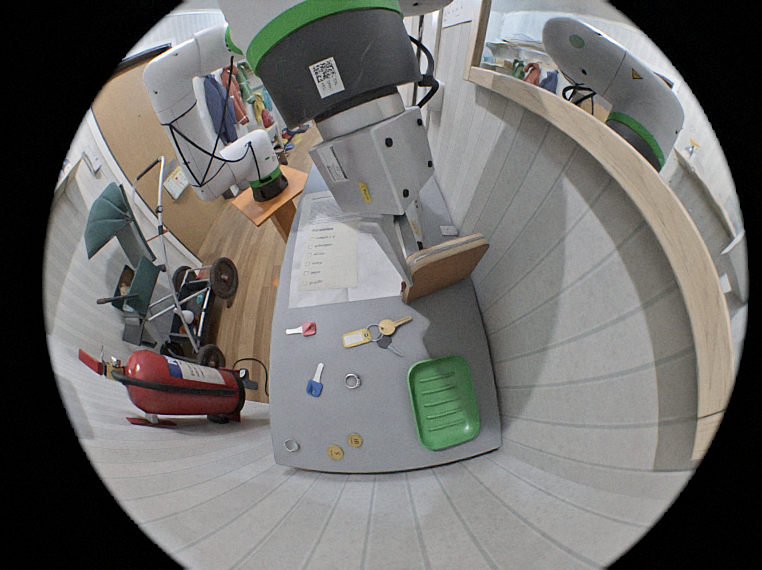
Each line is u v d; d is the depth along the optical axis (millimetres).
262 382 945
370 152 100
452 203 413
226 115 1072
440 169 453
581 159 97
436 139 440
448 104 318
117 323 358
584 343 119
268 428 424
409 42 57
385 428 226
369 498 148
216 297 1171
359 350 276
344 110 85
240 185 1697
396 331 291
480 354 277
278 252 1372
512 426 211
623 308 81
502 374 256
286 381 246
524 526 53
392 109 93
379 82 65
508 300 245
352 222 386
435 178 504
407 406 242
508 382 238
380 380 257
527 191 180
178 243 984
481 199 288
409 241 368
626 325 77
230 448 213
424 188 448
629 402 58
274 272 1291
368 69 58
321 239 364
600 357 99
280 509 96
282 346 270
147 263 466
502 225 243
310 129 2604
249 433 337
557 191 136
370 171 113
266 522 67
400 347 280
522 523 58
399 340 285
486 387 253
